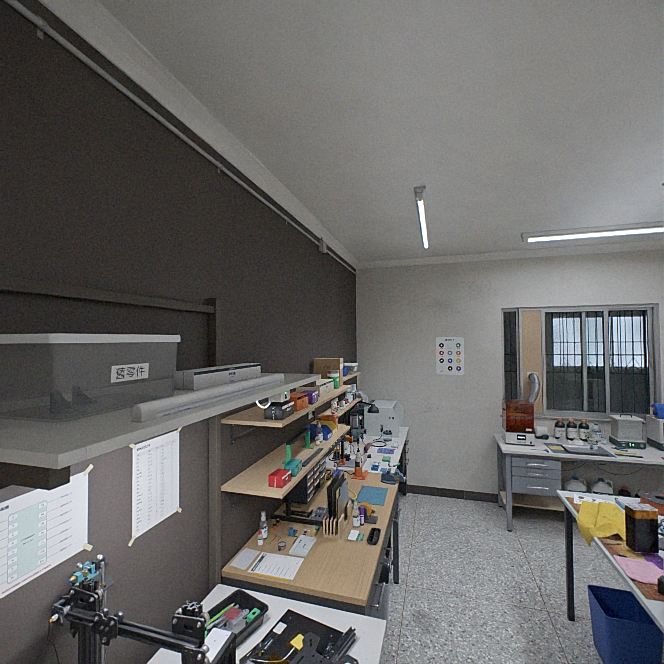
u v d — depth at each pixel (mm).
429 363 4019
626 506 1647
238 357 1739
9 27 819
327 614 1303
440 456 3966
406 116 1470
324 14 1005
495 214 2644
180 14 1002
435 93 1333
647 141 1672
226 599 1309
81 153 981
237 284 1739
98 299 987
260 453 1939
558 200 2384
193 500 1407
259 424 1531
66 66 945
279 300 2200
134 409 595
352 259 3967
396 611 2299
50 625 886
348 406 3228
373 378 4199
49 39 904
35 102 870
